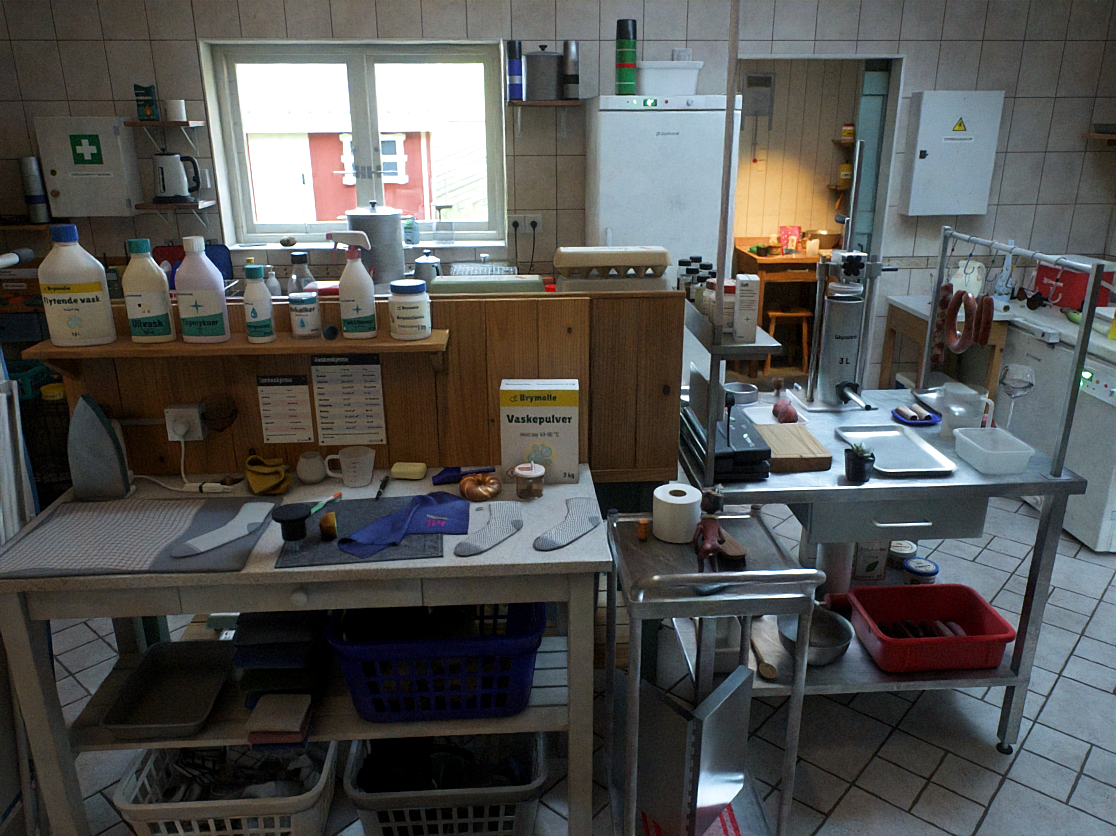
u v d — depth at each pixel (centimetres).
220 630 271.2
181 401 213.9
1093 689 278.3
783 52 410.0
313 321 199.8
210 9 389.3
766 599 167.6
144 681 213.0
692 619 268.6
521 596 183.4
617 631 272.1
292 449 219.9
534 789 205.0
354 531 184.7
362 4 392.4
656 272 220.0
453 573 175.1
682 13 401.7
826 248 619.3
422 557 177.0
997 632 247.7
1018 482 218.0
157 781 222.1
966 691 277.6
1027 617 235.5
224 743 196.5
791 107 609.8
